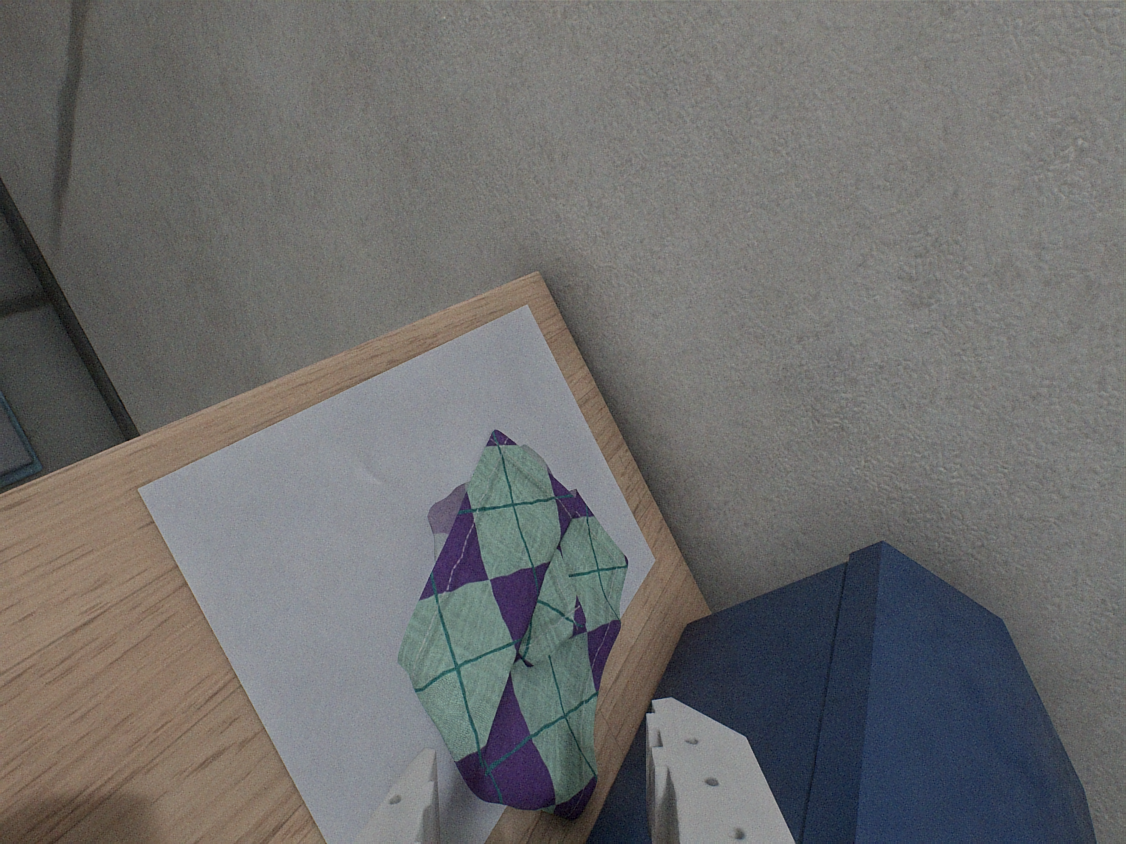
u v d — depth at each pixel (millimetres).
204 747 181
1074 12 234
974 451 301
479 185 417
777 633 298
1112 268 251
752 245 329
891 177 284
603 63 342
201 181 607
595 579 333
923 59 263
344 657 219
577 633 302
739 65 304
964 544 317
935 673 240
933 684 235
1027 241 263
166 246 689
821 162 298
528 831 251
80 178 755
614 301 387
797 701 245
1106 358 261
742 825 73
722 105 314
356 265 516
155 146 634
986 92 255
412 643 231
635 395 401
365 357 273
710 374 366
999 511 303
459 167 422
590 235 382
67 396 909
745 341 348
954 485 311
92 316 876
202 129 577
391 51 423
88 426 916
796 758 220
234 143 556
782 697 254
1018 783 211
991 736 224
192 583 192
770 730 242
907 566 290
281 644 205
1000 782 209
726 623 343
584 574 328
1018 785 211
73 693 164
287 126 508
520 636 255
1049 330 269
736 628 330
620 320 389
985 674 249
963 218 273
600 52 341
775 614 314
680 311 364
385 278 501
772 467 363
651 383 391
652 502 405
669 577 389
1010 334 277
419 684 228
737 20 298
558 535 303
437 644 234
